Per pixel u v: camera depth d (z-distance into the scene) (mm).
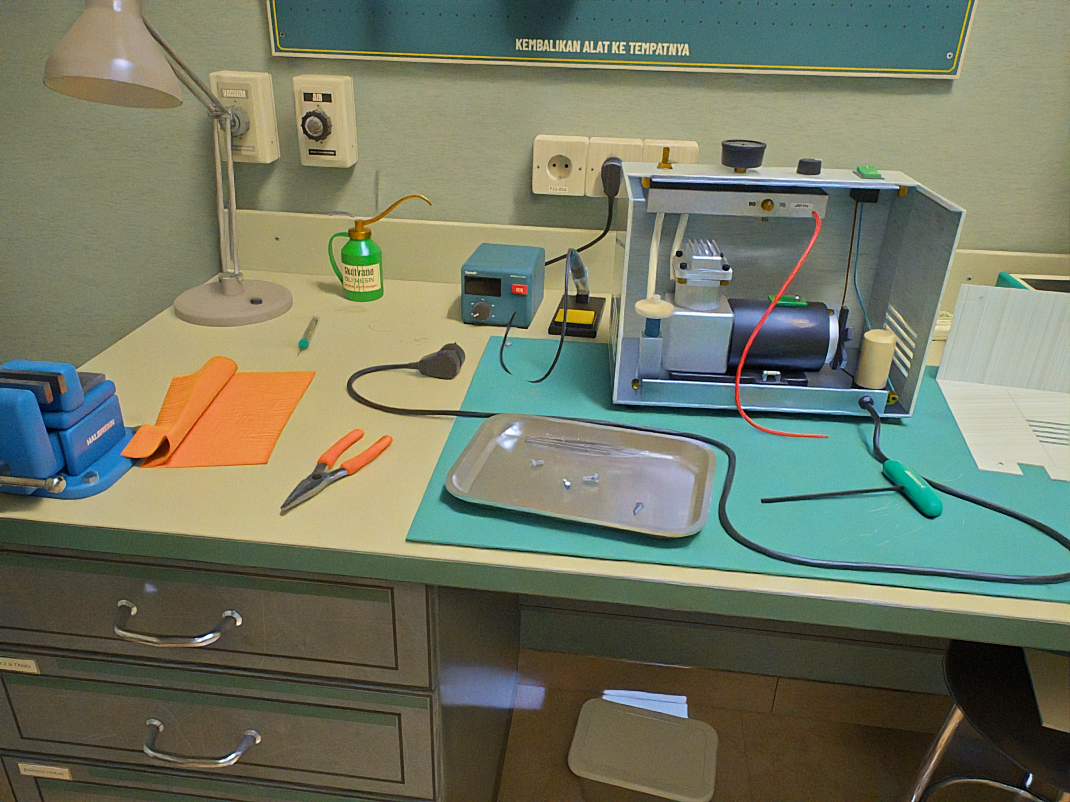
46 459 767
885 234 1064
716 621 1608
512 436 926
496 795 1543
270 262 1431
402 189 1374
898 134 1244
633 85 1260
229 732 922
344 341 1174
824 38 1187
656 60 1226
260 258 1430
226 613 840
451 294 1359
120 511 794
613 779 1475
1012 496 846
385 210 1279
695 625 1618
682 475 863
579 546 751
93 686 915
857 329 1128
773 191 993
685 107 1264
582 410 989
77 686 918
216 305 1233
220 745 933
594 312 1244
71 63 872
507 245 1298
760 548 746
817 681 1711
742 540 757
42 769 986
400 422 965
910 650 1580
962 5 1149
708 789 1461
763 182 962
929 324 923
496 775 1517
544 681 1803
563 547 749
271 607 834
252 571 816
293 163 1378
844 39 1184
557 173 1309
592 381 1062
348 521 787
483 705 1242
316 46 1277
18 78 1375
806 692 1724
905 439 947
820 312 981
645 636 1722
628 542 758
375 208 1394
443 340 1186
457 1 1225
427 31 1248
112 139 1399
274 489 833
